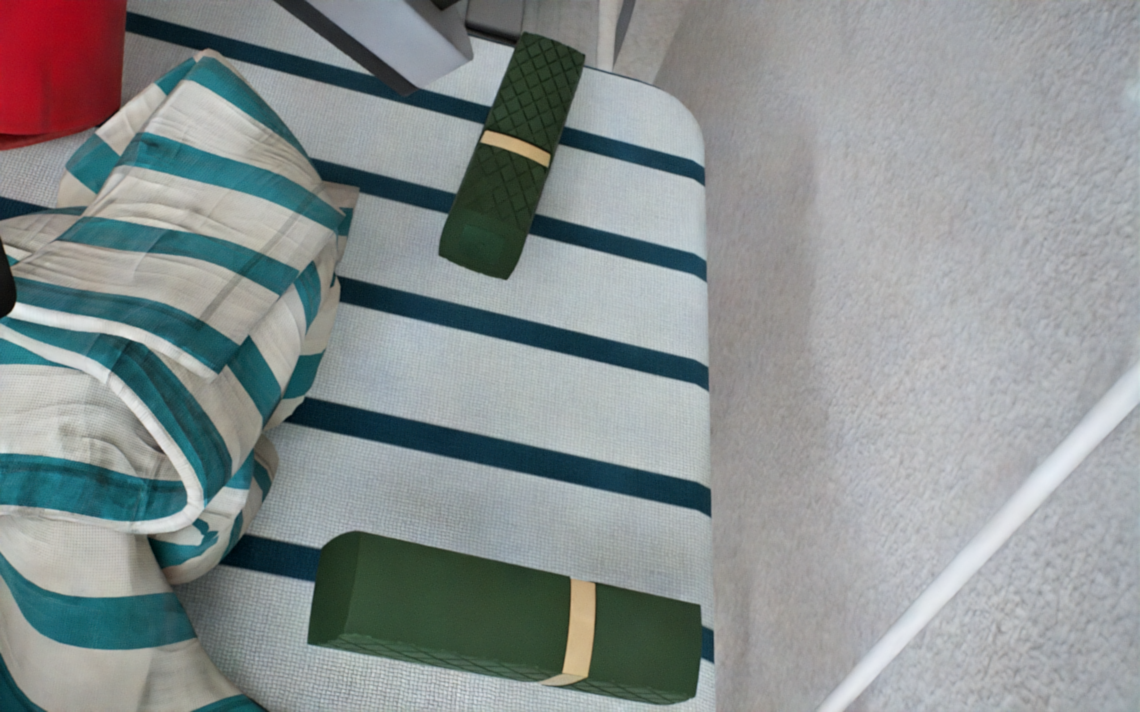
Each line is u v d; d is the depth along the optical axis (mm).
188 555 324
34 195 427
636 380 451
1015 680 392
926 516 467
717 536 672
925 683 442
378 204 467
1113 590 358
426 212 471
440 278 454
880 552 495
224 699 337
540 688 373
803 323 623
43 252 329
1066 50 446
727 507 667
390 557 325
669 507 423
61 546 295
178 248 333
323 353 387
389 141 487
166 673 319
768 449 630
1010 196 460
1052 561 388
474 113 509
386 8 104
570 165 507
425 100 506
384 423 412
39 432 295
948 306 486
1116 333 383
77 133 447
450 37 114
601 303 468
